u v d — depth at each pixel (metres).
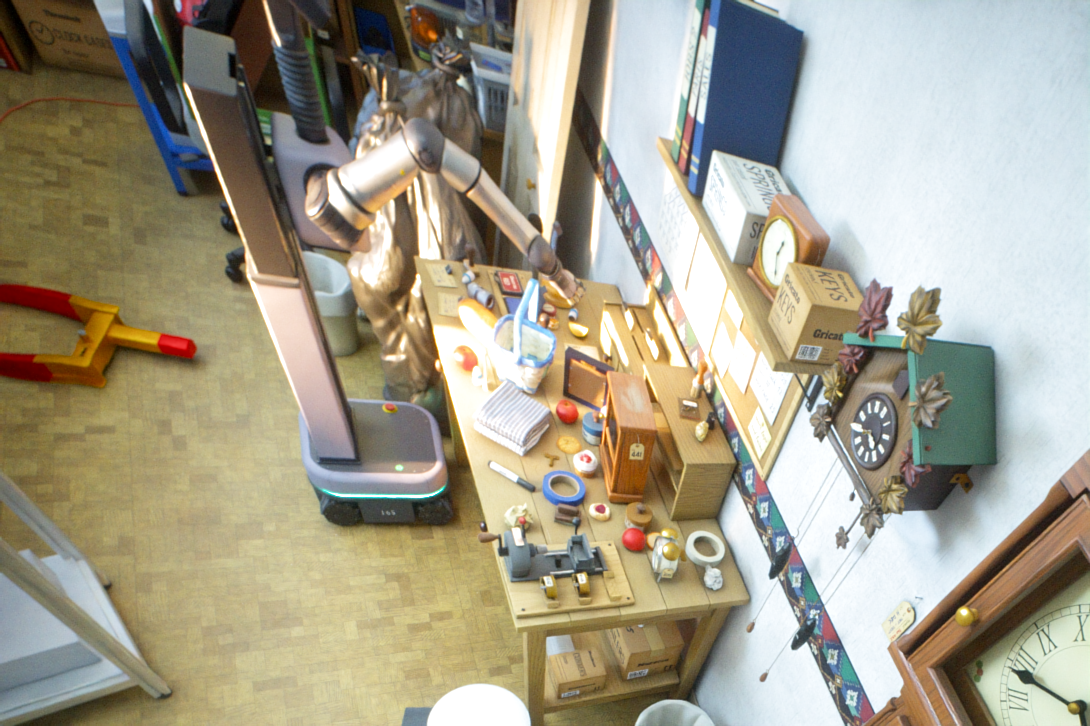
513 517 1.457
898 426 0.881
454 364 1.660
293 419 2.246
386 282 1.909
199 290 2.347
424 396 2.276
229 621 1.860
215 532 1.964
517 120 2.137
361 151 1.757
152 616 1.791
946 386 0.823
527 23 1.943
